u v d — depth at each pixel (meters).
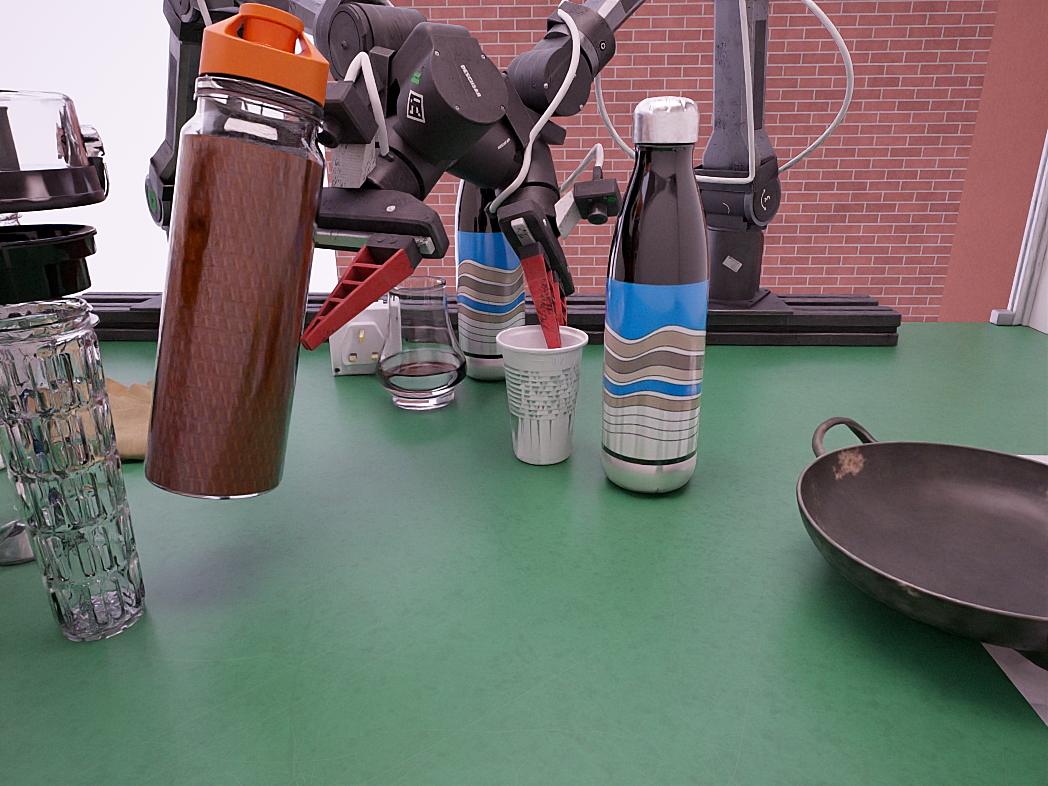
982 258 1.603
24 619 0.391
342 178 0.462
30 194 0.291
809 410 0.667
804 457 0.573
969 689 0.337
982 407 0.671
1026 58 1.456
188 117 0.785
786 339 0.858
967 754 0.302
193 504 0.509
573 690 0.338
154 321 0.889
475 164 0.586
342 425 0.642
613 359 0.490
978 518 0.439
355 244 0.459
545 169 0.619
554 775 0.294
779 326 0.860
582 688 0.339
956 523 0.438
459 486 0.531
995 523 0.434
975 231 1.630
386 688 0.340
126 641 0.373
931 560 0.408
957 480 0.459
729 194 0.830
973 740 0.309
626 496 0.515
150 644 0.371
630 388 0.485
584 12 0.627
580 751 0.305
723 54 0.786
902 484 0.463
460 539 0.463
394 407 0.682
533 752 0.305
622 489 0.525
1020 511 0.435
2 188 0.284
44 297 0.313
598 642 0.370
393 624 0.384
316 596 0.408
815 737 0.311
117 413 0.619
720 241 0.850
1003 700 0.330
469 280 0.709
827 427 0.496
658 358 0.472
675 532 0.469
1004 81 1.527
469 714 0.325
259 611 0.395
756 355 0.827
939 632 0.375
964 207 1.674
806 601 0.400
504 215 0.548
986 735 0.312
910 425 0.632
